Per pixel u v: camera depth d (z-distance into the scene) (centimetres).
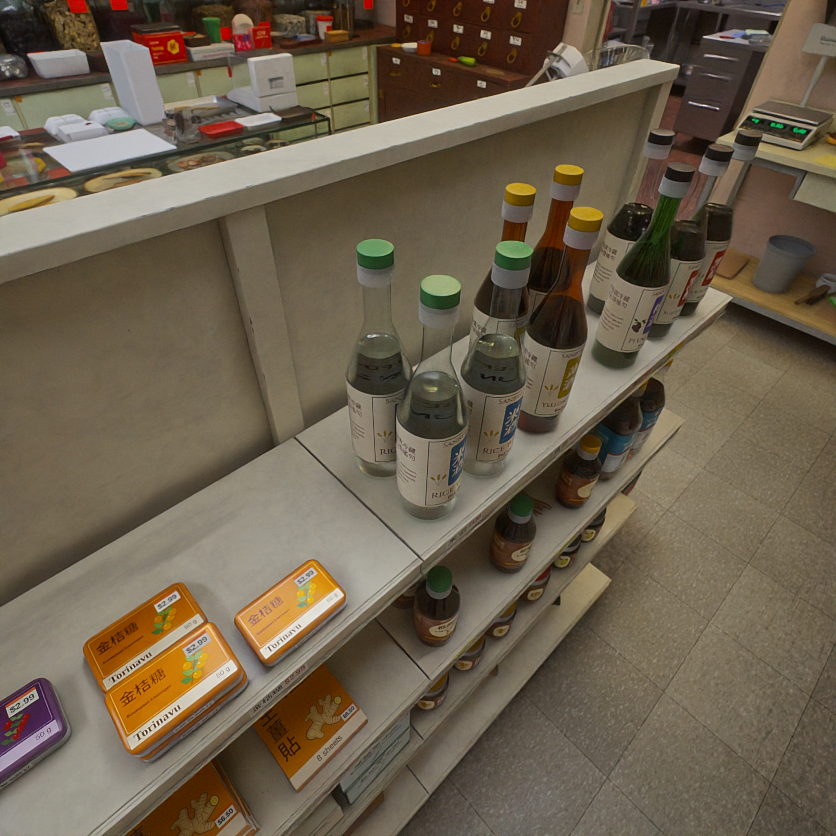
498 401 54.2
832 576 180.0
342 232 58.2
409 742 97.4
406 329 75.8
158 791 42.1
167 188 44.6
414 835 126.8
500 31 326.8
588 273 100.4
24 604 51.0
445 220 69.2
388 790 121.6
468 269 78.7
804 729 145.8
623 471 104.3
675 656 159.1
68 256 38.7
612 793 134.0
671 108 602.1
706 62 445.8
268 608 49.2
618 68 83.5
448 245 72.4
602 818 130.2
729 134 252.4
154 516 61.0
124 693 41.8
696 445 222.4
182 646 44.5
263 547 56.2
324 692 71.8
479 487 62.8
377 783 92.7
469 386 54.4
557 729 144.1
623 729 144.5
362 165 52.7
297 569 52.2
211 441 61.0
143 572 53.7
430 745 128.3
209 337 53.4
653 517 195.3
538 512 95.4
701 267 83.1
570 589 158.7
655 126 92.2
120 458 53.6
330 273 60.2
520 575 87.4
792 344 276.9
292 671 47.4
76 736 43.2
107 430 50.9
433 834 127.1
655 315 74.4
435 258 71.9
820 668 157.8
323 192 53.8
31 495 49.0
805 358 268.4
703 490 205.2
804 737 144.4
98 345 45.9
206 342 53.5
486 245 78.7
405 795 121.0
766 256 271.8
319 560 55.3
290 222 52.9
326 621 50.0
